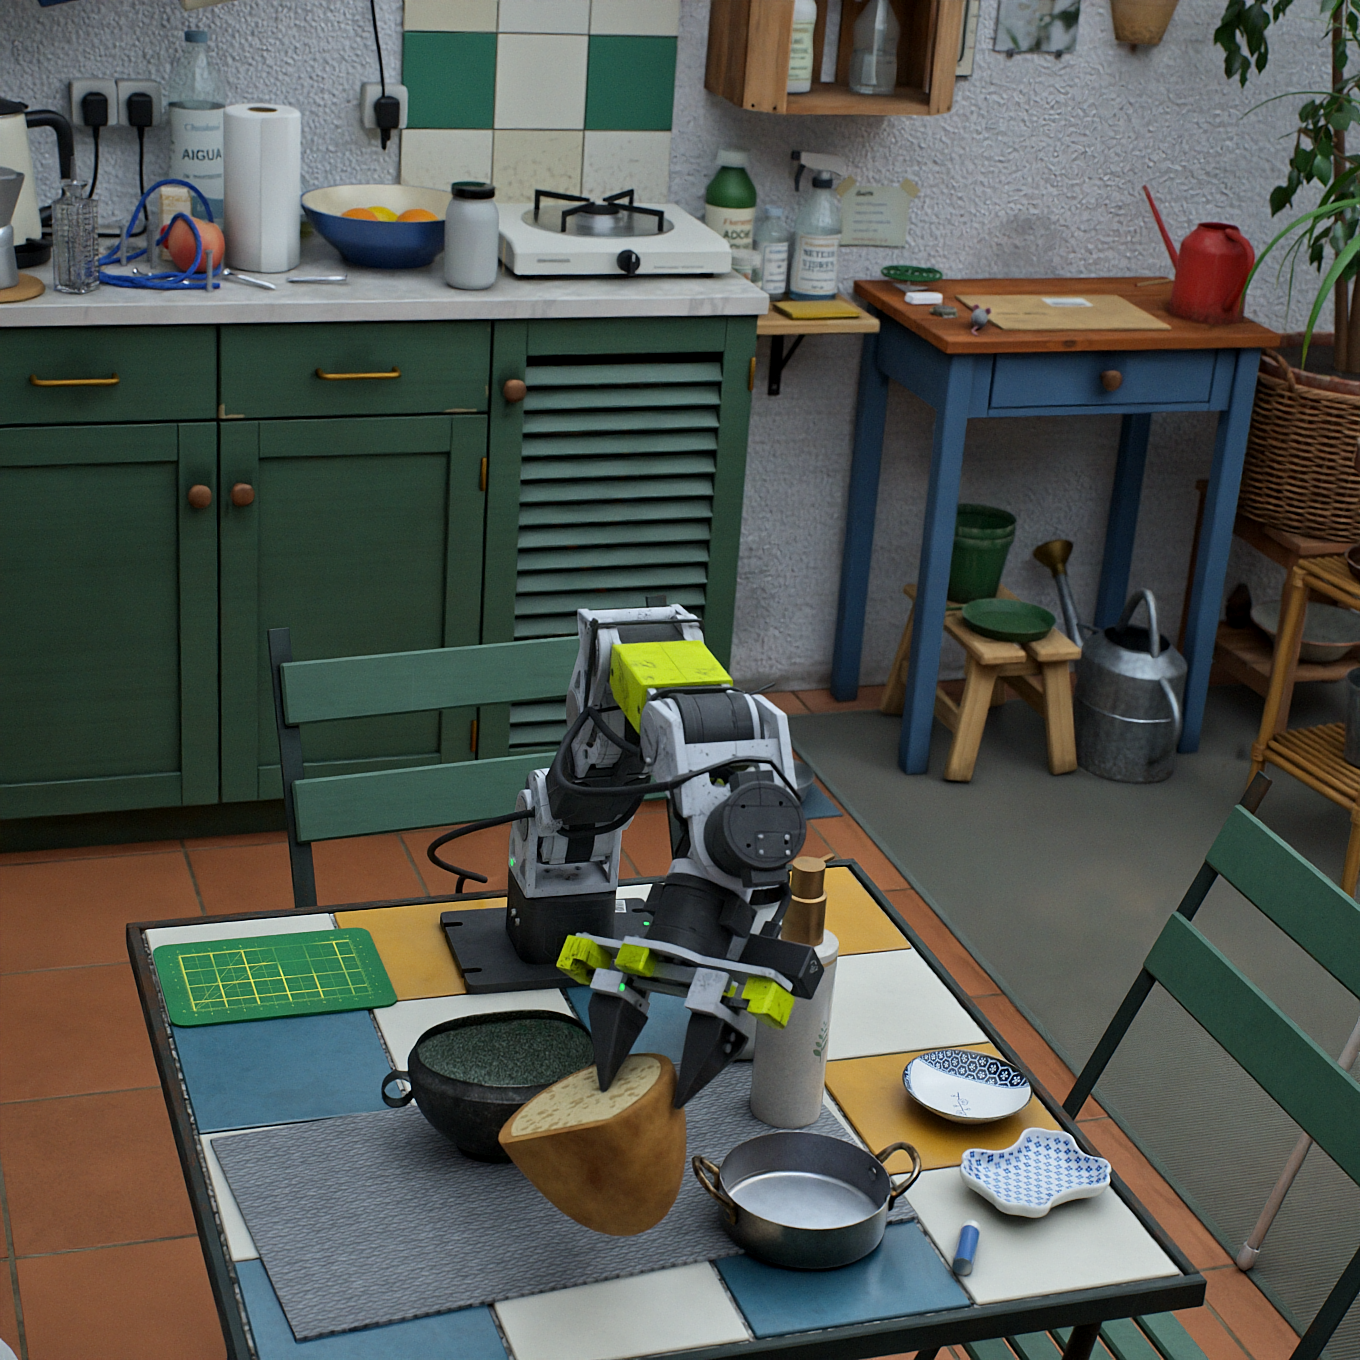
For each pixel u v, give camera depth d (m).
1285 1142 3.239
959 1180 1.824
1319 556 4.257
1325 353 4.434
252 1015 1.968
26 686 3.609
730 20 3.924
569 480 4.258
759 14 3.838
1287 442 4.216
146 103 3.740
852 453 4.407
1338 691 4.717
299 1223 1.716
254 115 3.549
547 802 1.987
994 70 4.212
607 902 2.055
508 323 3.617
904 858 3.935
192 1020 1.955
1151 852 4.014
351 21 3.850
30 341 3.413
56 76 3.744
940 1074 1.943
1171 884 3.912
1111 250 4.414
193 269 3.531
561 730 3.911
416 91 3.911
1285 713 4.354
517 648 2.547
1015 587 4.621
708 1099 1.897
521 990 2.036
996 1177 1.814
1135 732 4.226
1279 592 4.811
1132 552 4.670
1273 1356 2.828
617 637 1.791
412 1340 1.612
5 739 3.630
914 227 4.278
